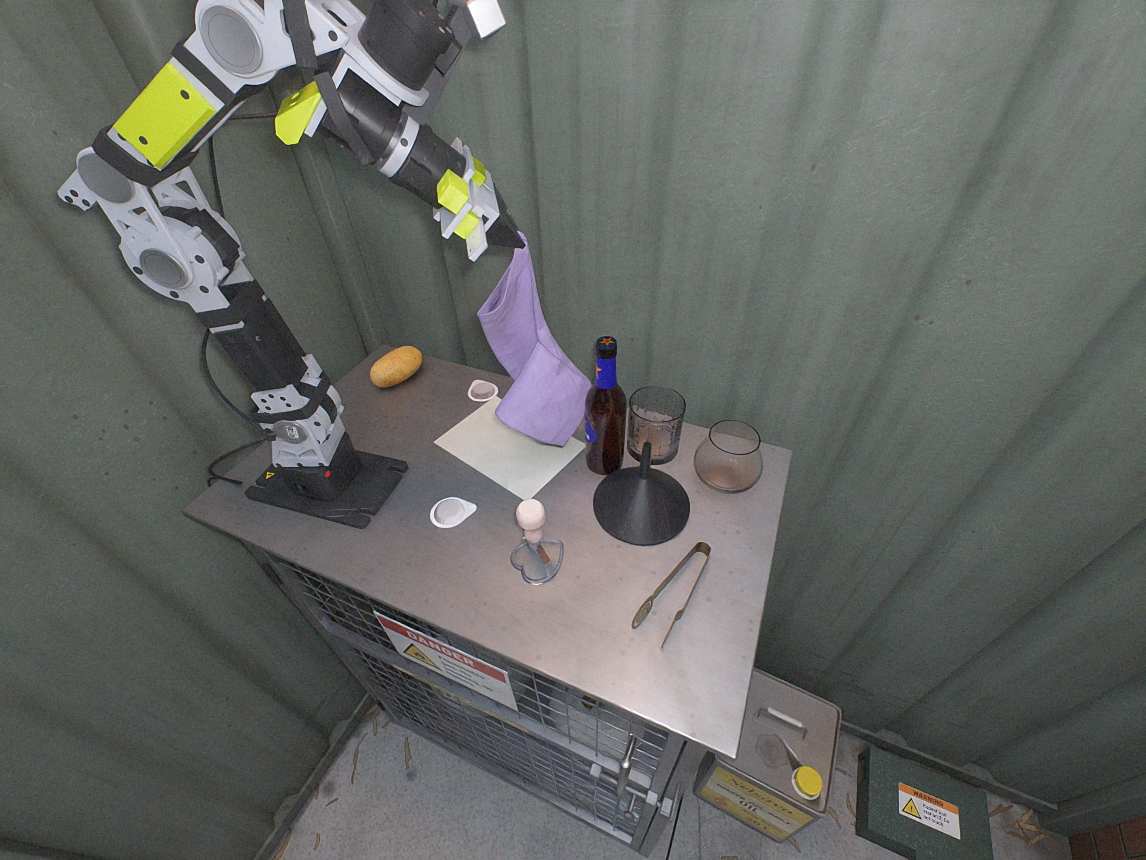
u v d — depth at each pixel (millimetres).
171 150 439
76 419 665
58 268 609
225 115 472
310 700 1286
